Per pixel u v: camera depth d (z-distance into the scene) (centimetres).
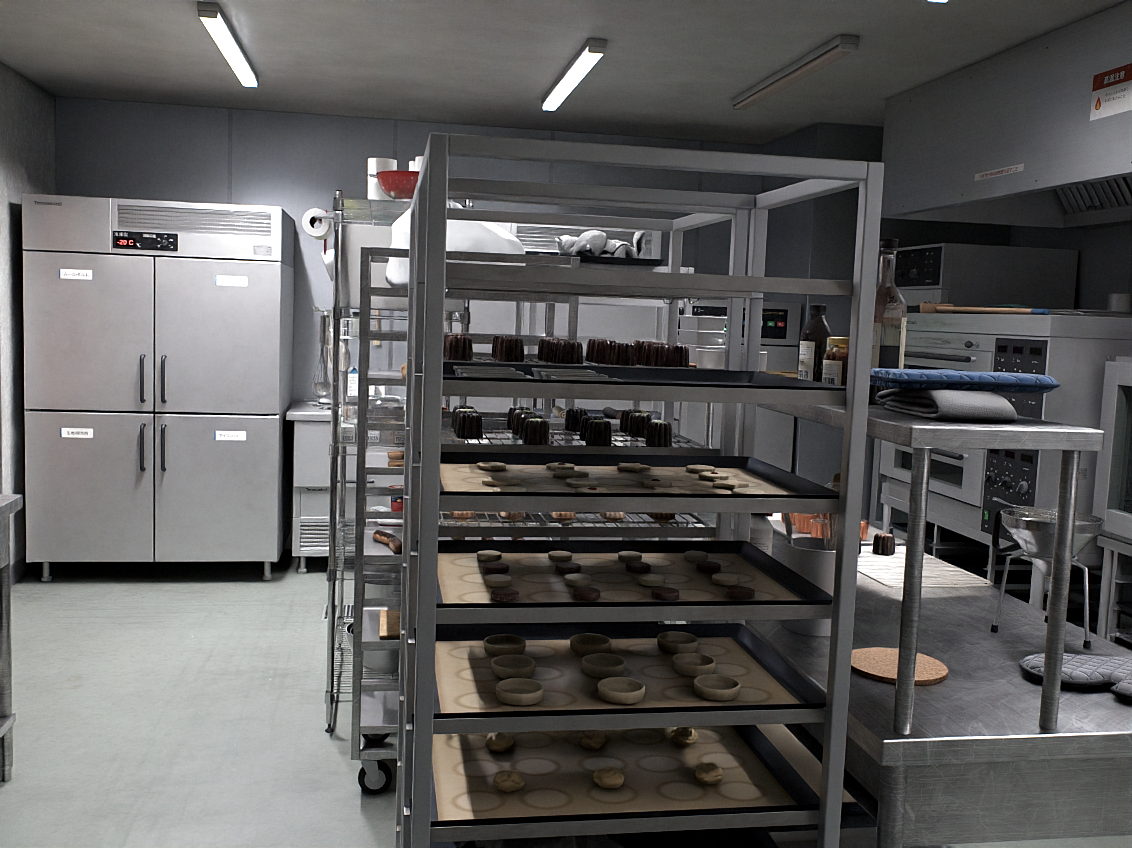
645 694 161.1
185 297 519.4
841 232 571.0
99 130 578.7
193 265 518.5
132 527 526.3
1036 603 396.1
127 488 524.0
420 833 143.5
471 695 157.8
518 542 186.0
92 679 397.6
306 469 554.4
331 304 609.1
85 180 580.1
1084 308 524.8
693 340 288.6
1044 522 197.1
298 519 559.3
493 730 146.2
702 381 187.2
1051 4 344.7
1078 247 530.3
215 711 371.3
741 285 145.7
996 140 407.9
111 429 519.8
